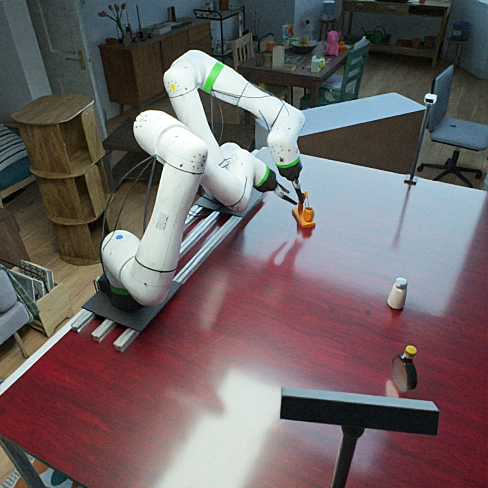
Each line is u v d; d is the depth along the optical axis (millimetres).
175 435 1183
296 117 1720
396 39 7026
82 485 1098
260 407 1245
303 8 6843
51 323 2571
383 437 1169
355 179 2251
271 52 4630
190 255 1787
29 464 1418
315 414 488
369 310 1532
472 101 5467
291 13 6835
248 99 1721
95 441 1174
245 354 1392
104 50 4763
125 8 4981
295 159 1711
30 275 2656
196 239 1851
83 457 1140
